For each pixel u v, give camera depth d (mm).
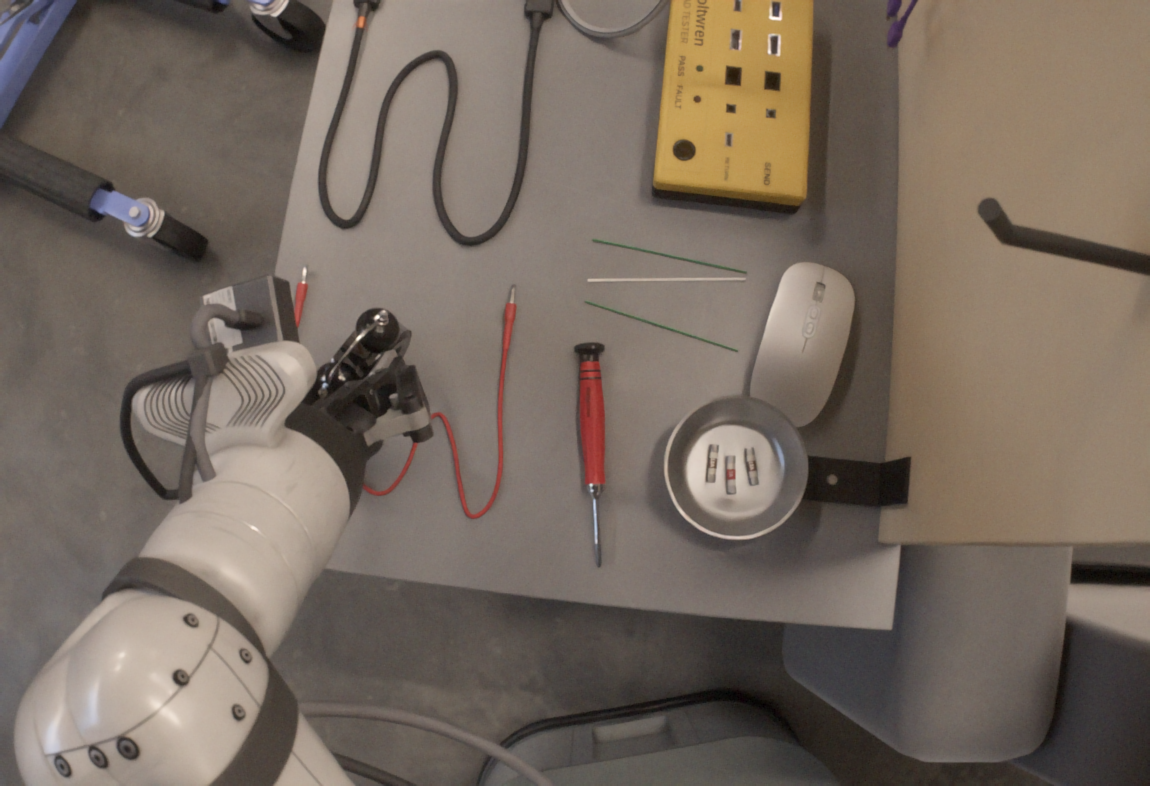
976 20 518
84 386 1413
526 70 688
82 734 257
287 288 469
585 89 692
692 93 652
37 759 267
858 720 865
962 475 496
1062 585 742
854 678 869
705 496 635
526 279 670
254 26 1505
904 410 615
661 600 636
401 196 680
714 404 628
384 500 648
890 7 593
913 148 642
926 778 1312
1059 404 387
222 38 1503
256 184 1460
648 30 699
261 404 411
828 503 645
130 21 1513
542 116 689
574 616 1357
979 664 727
